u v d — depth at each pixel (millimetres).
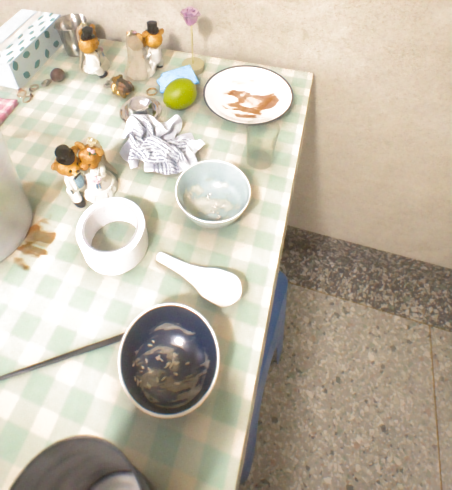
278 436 1037
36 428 464
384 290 1280
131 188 695
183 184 645
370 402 1076
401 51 814
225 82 866
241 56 954
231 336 521
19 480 282
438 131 910
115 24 1019
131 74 905
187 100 792
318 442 1024
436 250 1183
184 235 626
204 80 890
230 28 913
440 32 764
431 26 762
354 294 1276
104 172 663
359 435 1029
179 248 611
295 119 790
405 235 1185
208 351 484
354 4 783
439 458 989
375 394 1088
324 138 1039
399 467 982
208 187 670
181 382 480
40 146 777
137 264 596
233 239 617
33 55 924
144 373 484
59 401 481
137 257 586
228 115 792
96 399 480
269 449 1020
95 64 888
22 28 943
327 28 835
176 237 624
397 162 1010
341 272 1328
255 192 675
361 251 1307
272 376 1131
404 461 989
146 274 585
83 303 561
